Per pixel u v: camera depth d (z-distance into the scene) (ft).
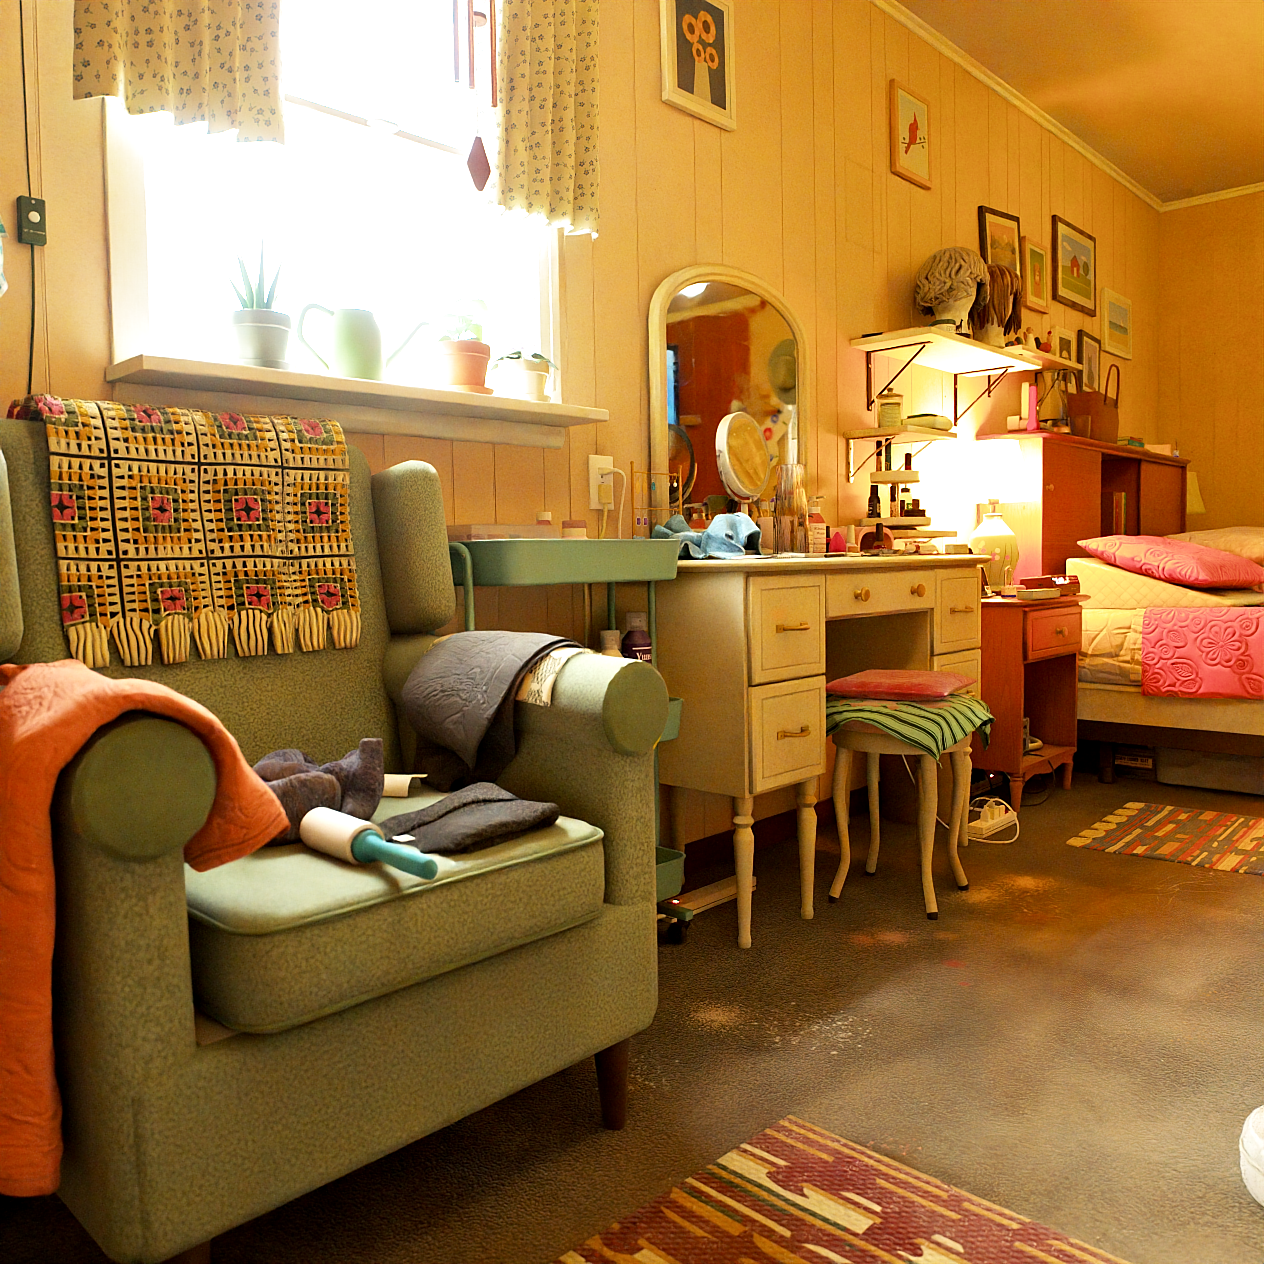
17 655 4.118
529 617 6.932
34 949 2.776
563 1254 3.687
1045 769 10.235
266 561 4.796
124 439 4.520
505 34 6.091
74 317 4.817
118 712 2.831
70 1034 2.998
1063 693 10.811
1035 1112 4.565
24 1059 2.803
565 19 6.482
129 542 4.467
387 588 5.372
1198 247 15.555
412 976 3.497
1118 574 10.837
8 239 4.597
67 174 4.763
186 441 4.622
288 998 3.156
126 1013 2.908
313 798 3.916
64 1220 3.887
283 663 4.916
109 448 4.455
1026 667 11.067
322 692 5.044
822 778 9.564
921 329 9.130
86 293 4.851
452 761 4.851
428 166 6.407
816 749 6.918
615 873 4.373
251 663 4.802
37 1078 2.837
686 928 6.693
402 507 5.251
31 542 4.183
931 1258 3.598
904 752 7.017
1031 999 5.741
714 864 8.402
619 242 7.407
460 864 3.675
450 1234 3.807
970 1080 4.867
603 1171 4.200
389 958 3.414
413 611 5.247
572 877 4.006
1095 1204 3.891
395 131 5.813
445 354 6.041
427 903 3.524
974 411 11.519
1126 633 10.656
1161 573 10.550
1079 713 11.086
